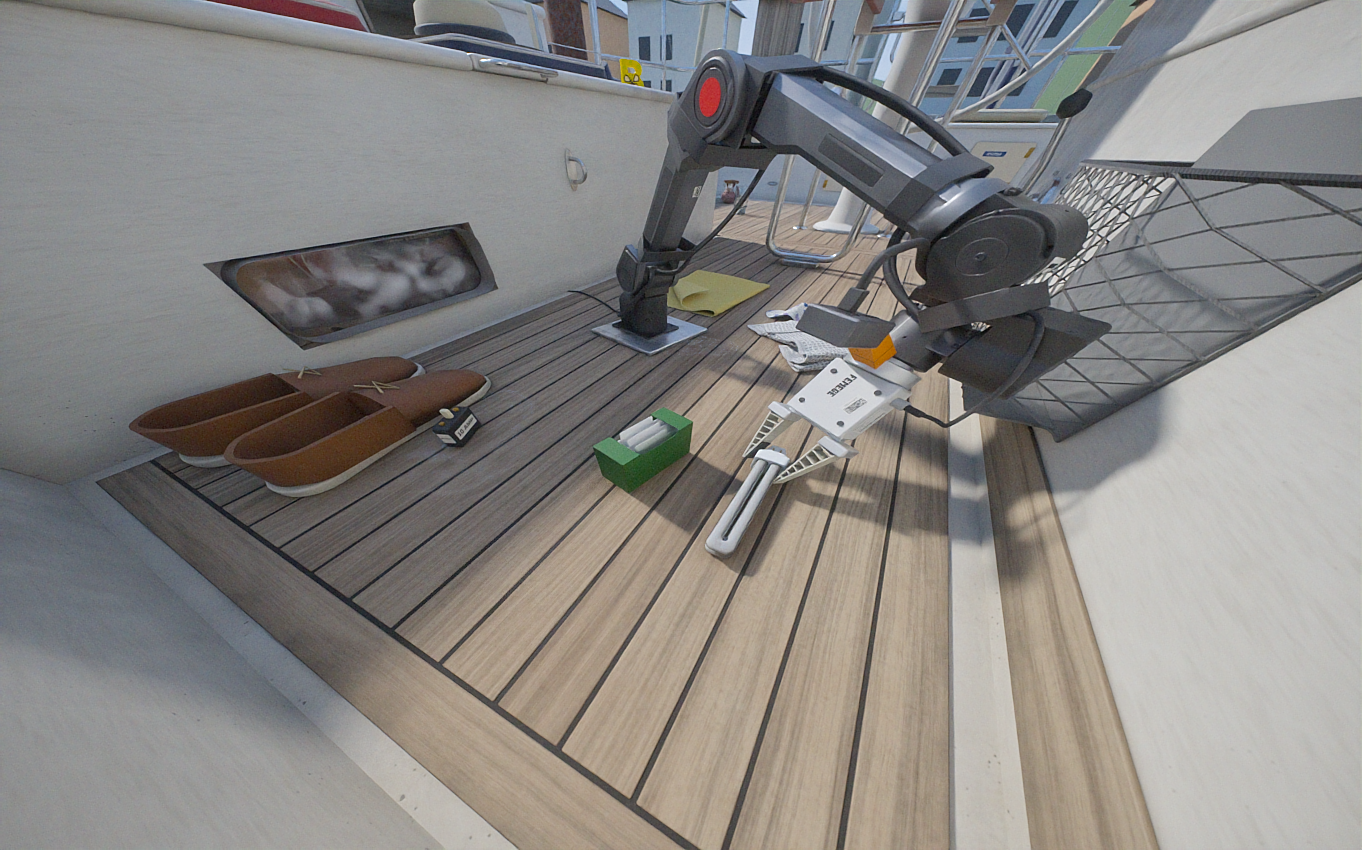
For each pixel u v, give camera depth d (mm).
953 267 220
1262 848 116
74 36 266
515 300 717
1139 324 277
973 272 214
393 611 263
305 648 243
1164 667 162
